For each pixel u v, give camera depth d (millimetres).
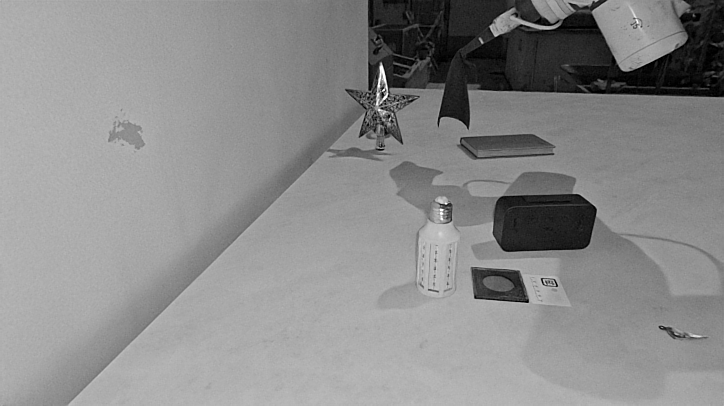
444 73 7576
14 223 373
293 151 992
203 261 664
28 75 375
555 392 407
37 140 387
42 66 387
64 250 423
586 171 941
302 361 445
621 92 3231
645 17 682
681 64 4687
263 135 834
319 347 463
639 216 740
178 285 607
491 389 411
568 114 1426
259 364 442
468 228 707
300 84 1003
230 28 688
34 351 400
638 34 692
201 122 631
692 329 483
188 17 583
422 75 4463
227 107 697
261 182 841
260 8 782
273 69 855
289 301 536
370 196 829
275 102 876
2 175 360
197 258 647
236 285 568
